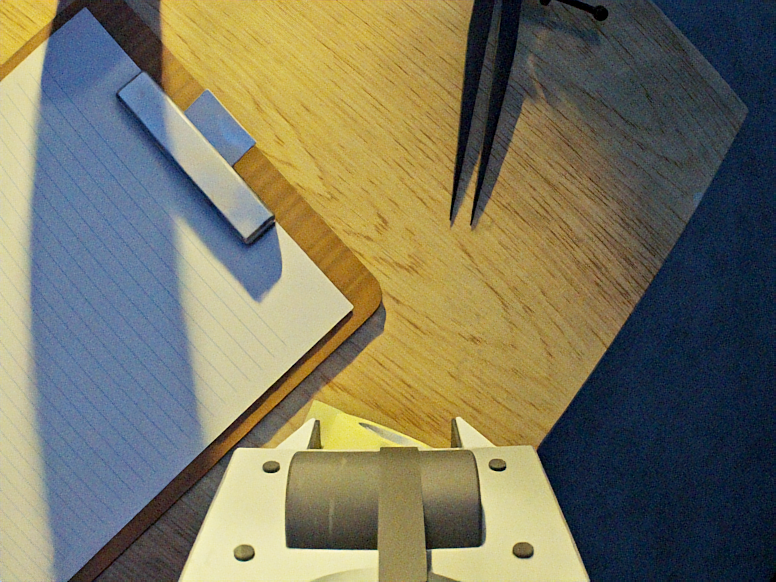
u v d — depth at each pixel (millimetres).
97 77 267
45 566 257
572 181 323
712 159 345
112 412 268
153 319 273
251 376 282
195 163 270
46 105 261
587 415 1201
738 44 1319
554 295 319
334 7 296
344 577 135
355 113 298
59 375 262
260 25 288
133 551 272
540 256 318
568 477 1191
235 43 286
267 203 286
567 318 321
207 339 278
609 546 1214
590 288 324
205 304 278
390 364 300
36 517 257
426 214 305
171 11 278
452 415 307
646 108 335
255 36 288
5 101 256
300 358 288
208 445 278
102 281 268
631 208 330
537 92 319
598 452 1206
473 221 310
